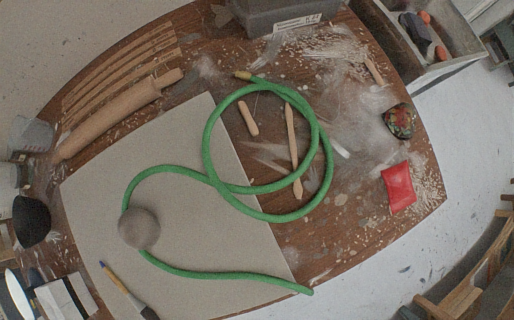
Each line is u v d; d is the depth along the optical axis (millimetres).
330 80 352
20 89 239
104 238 303
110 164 312
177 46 358
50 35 205
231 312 296
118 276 298
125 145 314
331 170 327
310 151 320
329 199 338
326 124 346
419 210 336
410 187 331
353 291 1093
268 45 356
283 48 356
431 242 1108
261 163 342
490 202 1122
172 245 303
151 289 297
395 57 385
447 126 1164
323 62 354
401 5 460
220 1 366
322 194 324
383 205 337
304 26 360
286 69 353
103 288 295
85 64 359
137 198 308
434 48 490
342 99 349
